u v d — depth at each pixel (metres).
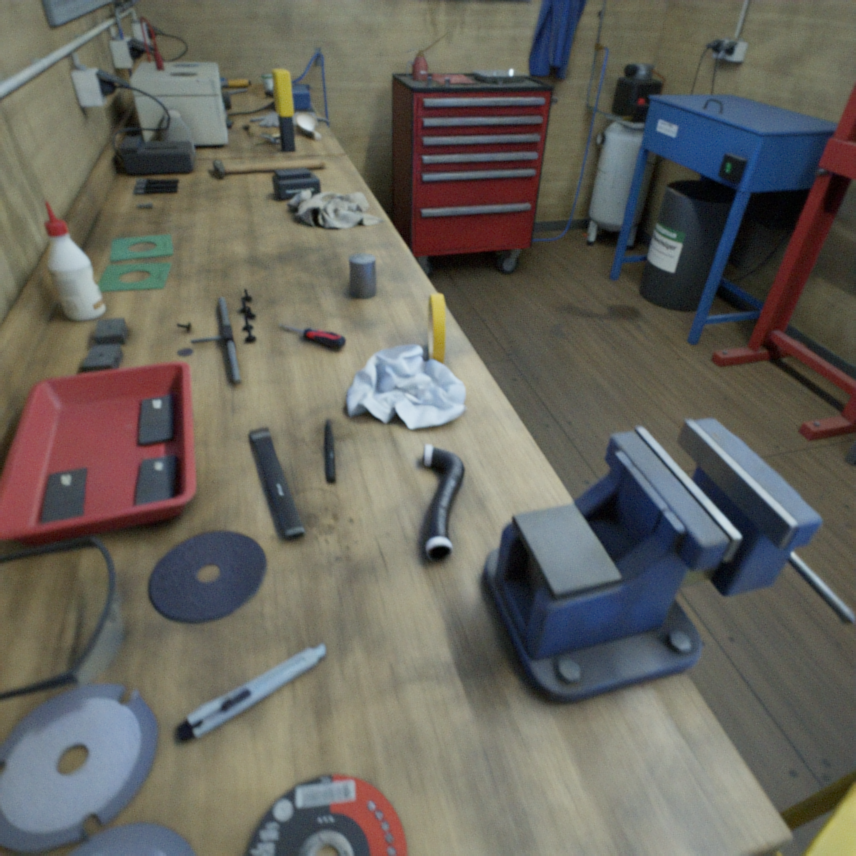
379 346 0.981
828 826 0.652
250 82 2.866
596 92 3.527
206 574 0.608
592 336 2.853
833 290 2.624
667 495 0.487
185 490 0.653
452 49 3.182
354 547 0.642
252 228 1.388
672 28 3.342
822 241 2.396
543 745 0.485
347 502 0.695
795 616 1.635
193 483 0.655
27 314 0.924
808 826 1.230
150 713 0.492
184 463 0.691
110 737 0.476
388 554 0.636
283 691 0.513
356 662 0.537
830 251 2.611
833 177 2.282
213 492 0.701
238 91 2.746
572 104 3.530
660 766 0.475
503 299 3.139
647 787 0.463
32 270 1.054
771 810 0.453
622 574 0.492
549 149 3.654
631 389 2.501
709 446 0.539
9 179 1.012
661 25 3.402
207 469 0.732
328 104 3.175
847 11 2.390
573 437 2.230
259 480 0.720
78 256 0.967
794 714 1.417
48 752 0.465
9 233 0.979
